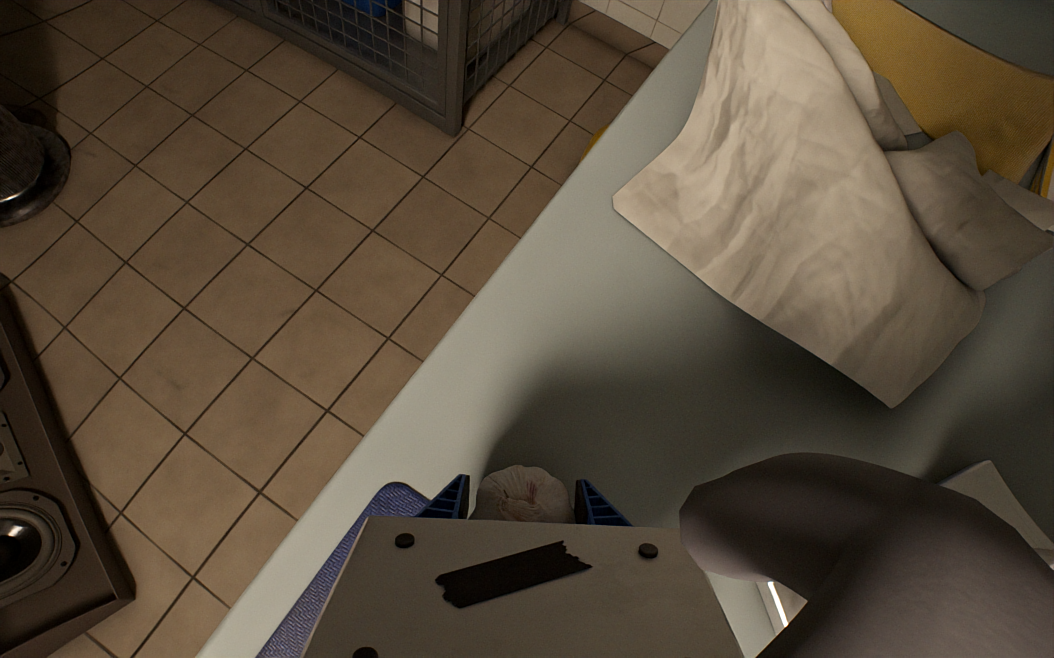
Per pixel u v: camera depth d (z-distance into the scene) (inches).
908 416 13.42
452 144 59.69
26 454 41.11
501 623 5.87
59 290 48.57
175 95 58.29
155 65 59.70
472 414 12.17
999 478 12.43
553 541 7.34
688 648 5.57
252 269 51.63
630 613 6.08
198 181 54.50
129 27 61.60
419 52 61.54
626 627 5.87
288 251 52.74
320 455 46.14
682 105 16.40
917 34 19.59
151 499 43.16
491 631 5.75
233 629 10.07
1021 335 14.89
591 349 13.08
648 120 16.00
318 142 57.81
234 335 49.09
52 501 40.00
